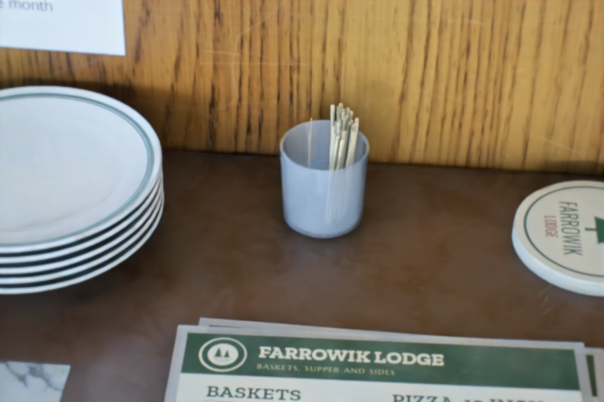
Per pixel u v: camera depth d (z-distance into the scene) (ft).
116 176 2.637
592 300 2.569
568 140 2.847
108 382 2.386
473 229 2.737
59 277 2.524
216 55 2.791
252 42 2.763
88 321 2.510
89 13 2.751
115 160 2.681
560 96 2.779
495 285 2.601
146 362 2.426
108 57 2.818
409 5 2.675
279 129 2.896
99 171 2.671
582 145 2.852
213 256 2.662
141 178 2.604
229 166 2.899
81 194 2.611
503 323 2.516
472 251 2.681
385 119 2.855
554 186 2.800
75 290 2.578
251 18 2.727
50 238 2.454
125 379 2.392
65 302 2.551
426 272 2.630
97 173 2.665
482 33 2.700
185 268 2.632
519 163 2.896
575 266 2.598
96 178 2.652
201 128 2.913
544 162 2.889
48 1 2.742
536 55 2.722
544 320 2.524
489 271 2.634
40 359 2.430
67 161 2.696
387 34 2.722
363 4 2.683
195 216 2.762
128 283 2.596
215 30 2.752
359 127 2.874
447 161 2.910
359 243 2.698
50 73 2.857
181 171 2.883
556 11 2.654
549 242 2.655
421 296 2.574
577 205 2.750
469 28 2.696
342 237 2.712
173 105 2.881
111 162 2.683
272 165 2.904
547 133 2.840
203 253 2.669
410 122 2.854
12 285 2.502
